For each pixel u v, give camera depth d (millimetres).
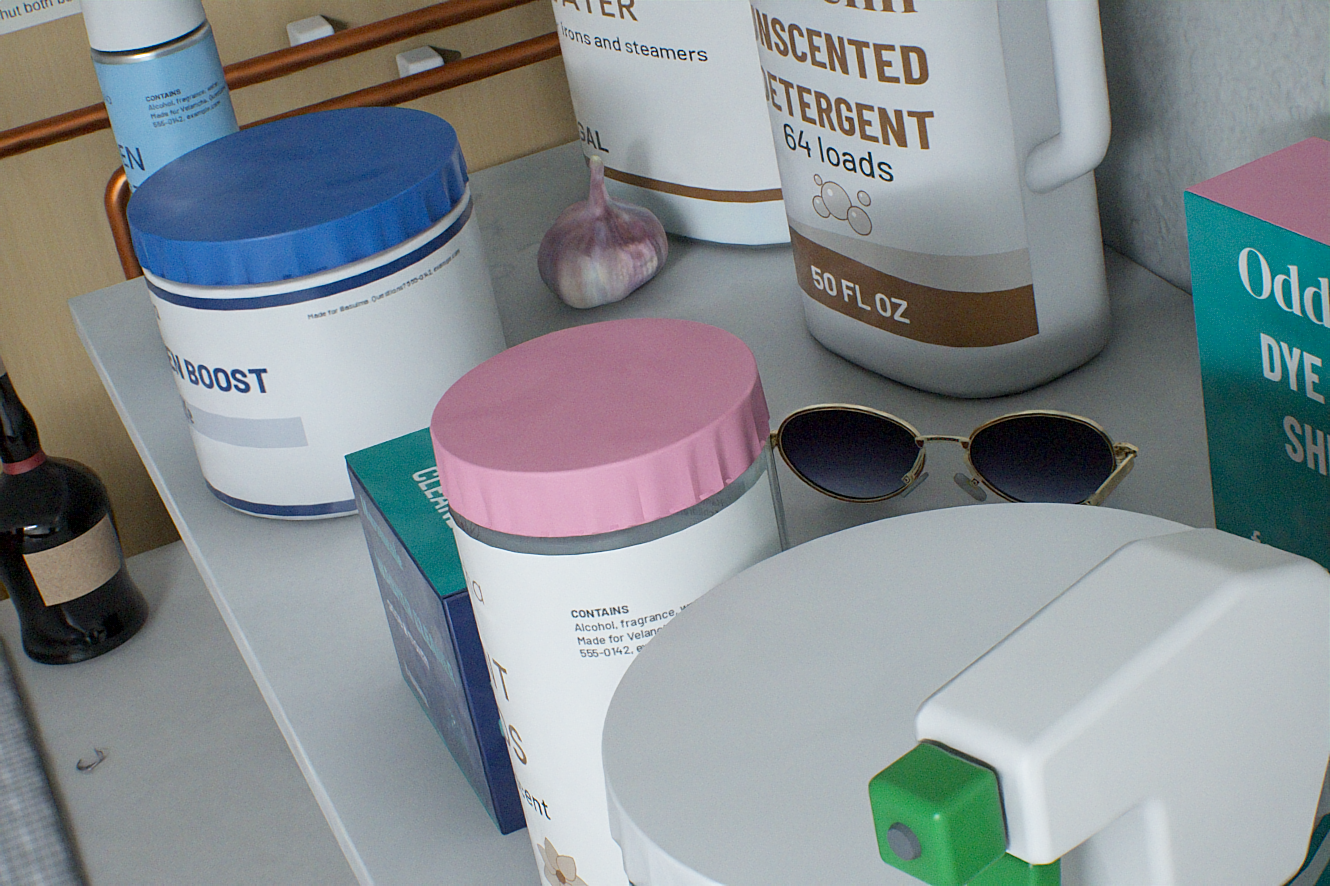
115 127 1121
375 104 1663
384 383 980
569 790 678
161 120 1108
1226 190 754
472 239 1006
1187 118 1002
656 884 526
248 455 997
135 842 1086
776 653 577
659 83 1143
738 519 651
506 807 792
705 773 540
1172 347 1005
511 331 1131
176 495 1047
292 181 994
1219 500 803
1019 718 366
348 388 976
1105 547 591
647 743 554
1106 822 374
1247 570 386
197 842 1077
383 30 1647
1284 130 937
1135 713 371
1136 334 1020
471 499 647
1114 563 393
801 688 562
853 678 562
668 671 578
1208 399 788
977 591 585
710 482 642
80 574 1210
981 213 954
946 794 358
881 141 960
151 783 1124
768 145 1130
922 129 944
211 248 954
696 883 512
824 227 1013
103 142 1655
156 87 1101
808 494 953
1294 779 403
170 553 1313
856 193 985
